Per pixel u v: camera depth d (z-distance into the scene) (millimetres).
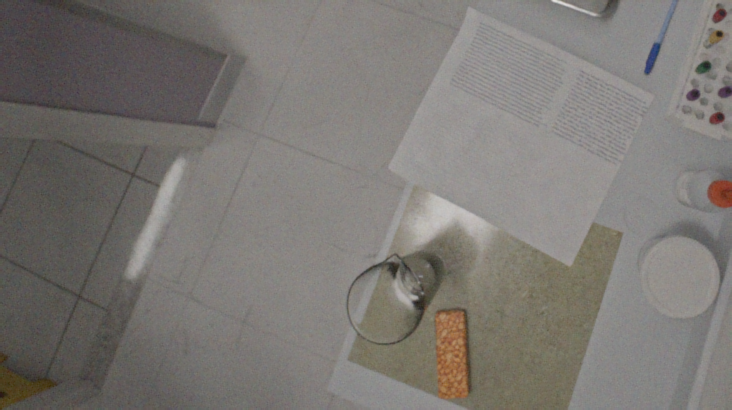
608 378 634
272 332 1427
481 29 727
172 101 1350
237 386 1394
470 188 683
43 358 1405
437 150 696
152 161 1533
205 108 1480
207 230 1488
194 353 1413
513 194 682
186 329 1427
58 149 1541
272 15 1634
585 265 663
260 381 1398
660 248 585
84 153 1540
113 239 1482
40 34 943
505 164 691
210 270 1463
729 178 687
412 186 687
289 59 1602
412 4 1639
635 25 734
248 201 1507
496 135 699
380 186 1516
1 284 1451
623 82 705
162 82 1294
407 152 699
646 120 705
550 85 714
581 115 705
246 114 1564
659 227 674
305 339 1423
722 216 676
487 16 716
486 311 651
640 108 705
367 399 629
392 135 1549
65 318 1431
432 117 706
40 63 961
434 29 1621
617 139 698
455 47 727
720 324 592
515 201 679
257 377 1400
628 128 701
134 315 1435
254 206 1504
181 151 1540
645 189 685
